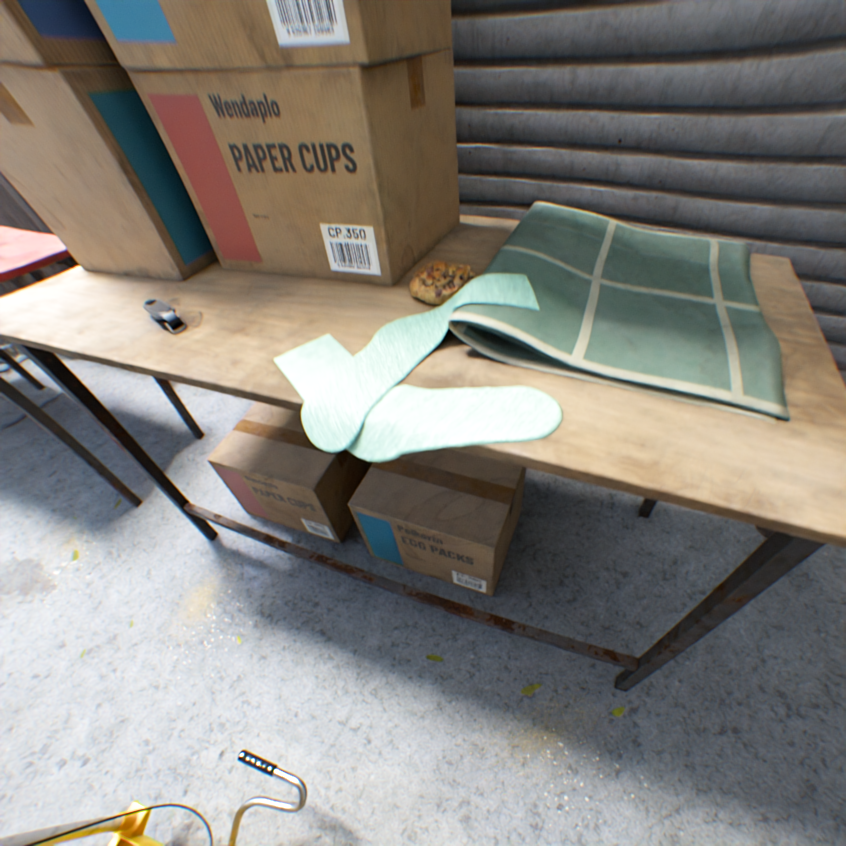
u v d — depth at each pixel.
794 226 0.846
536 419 0.420
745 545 1.161
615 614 1.057
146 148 0.583
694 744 0.851
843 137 0.731
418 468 1.051
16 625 1.082
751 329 0.504
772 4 0.658
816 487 0.355
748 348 0.473
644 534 1.206
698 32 0.698
